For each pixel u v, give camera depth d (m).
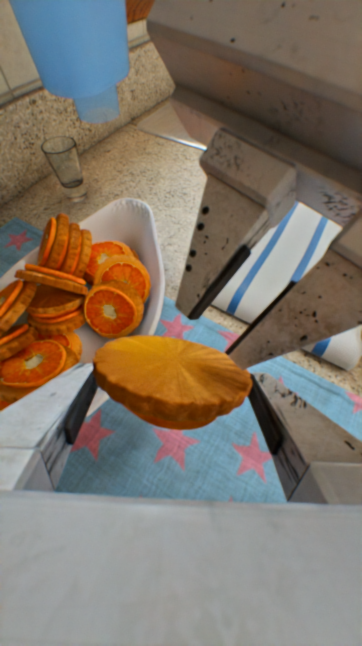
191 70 0.063
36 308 0.204
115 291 0.214
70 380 0.083
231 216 0.071
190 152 0.433
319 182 0.060
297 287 0.064
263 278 0.284
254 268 0.291
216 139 0.068
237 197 0.069
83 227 0.269
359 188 0.055
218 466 0.196
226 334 0.254
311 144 0.057
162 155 0.429
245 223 0.069
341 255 0.058
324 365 0.238
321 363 0.239
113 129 0.465
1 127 0.311
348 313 0.059
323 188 0.061
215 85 0.062
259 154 0.063
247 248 0.073
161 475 0.193
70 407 0.071
